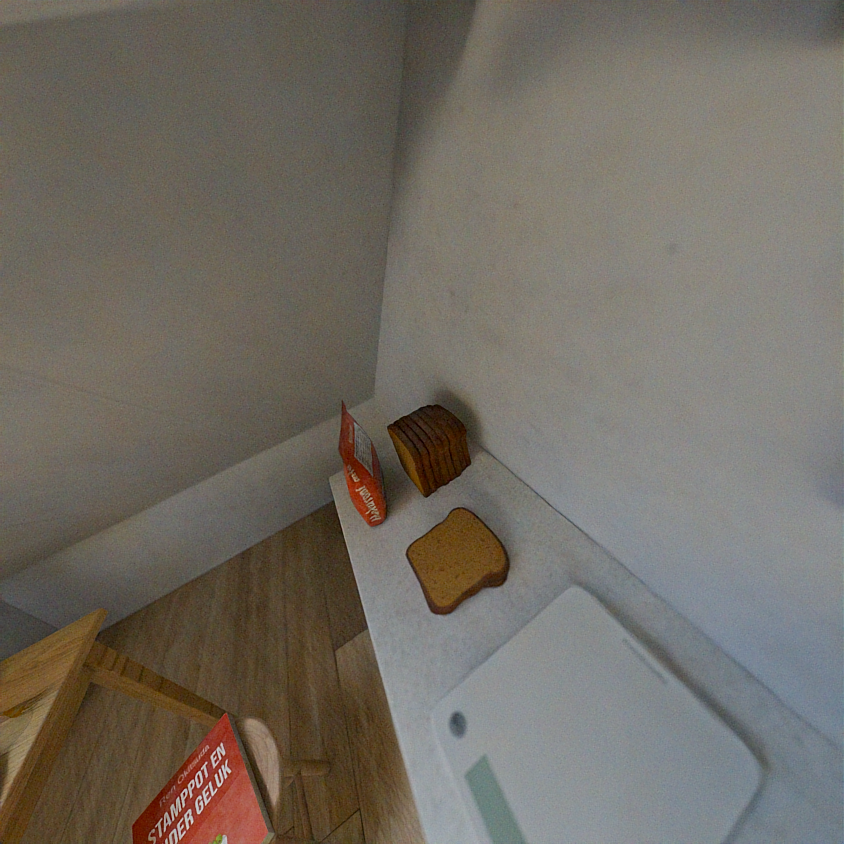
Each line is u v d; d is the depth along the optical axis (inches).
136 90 9.17
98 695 49.62
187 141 10.86
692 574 9.92
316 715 39.43
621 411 9.73
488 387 17.10
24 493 27.67
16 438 20.47
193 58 9.16
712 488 8.15
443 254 15.43
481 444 21.63
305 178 14.25
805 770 7.87
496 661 10.93
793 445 6.27
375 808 31.67
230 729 25.61
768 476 6.89
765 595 8.08
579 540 14.29
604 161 7.19
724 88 5.12
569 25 6.68
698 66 5.28
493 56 8.57
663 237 6.77
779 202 5.11
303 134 12.53
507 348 13.88
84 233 11.81
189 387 25.49
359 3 9.88
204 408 30.34
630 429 9.71
